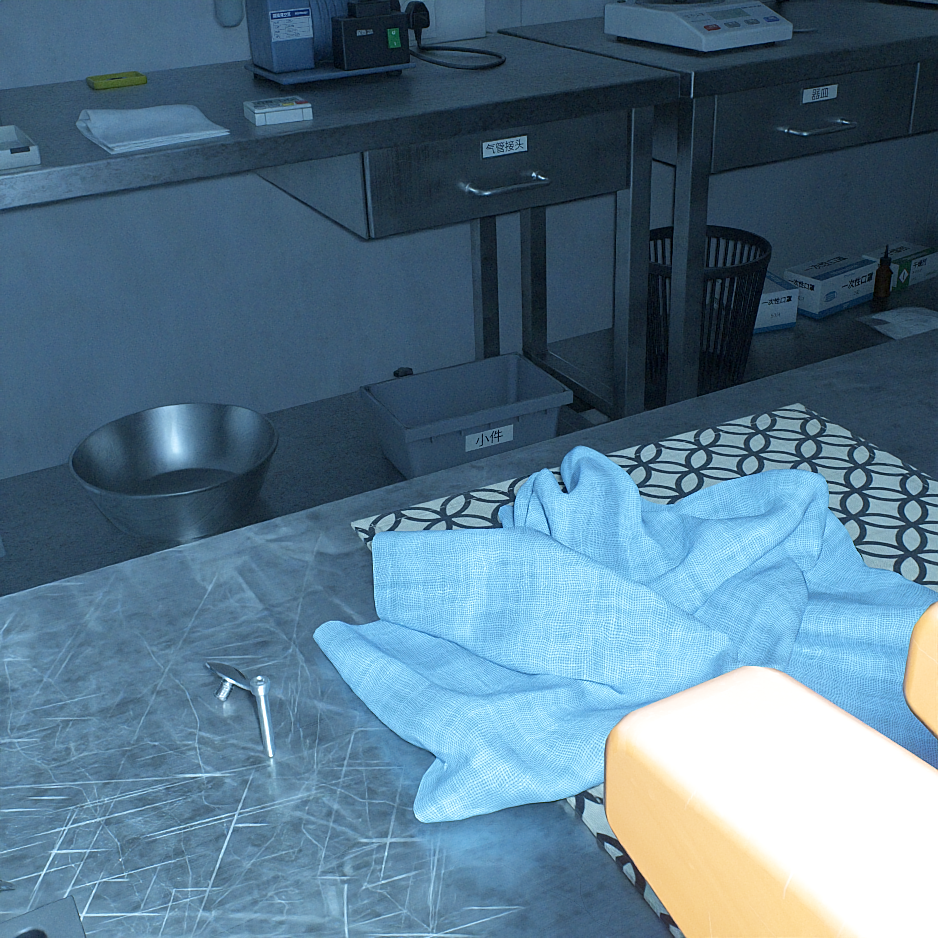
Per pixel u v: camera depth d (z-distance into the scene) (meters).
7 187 1.337
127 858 0.381
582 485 0.478
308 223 2.188
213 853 0.381
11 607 0.511
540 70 1.771
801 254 2.813
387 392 2.028
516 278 2.455
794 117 1.879
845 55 1.839
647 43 1.951
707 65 1.753
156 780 0.412
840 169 2.765
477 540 0.459
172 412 2.010
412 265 2.327
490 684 0.444
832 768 0.105
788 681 0.118
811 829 0.098
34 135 1.507
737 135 1.839
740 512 0.488
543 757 0.395
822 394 0.667
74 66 1.893
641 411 1.967
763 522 0.457
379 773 0.411
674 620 0.426
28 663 0.475
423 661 0.459
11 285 1.980
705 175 1.835
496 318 2.338
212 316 2.171
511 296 2.467
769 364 2.321
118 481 1.955
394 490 0.588
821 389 0.673
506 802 0.383
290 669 0.465
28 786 0.412
